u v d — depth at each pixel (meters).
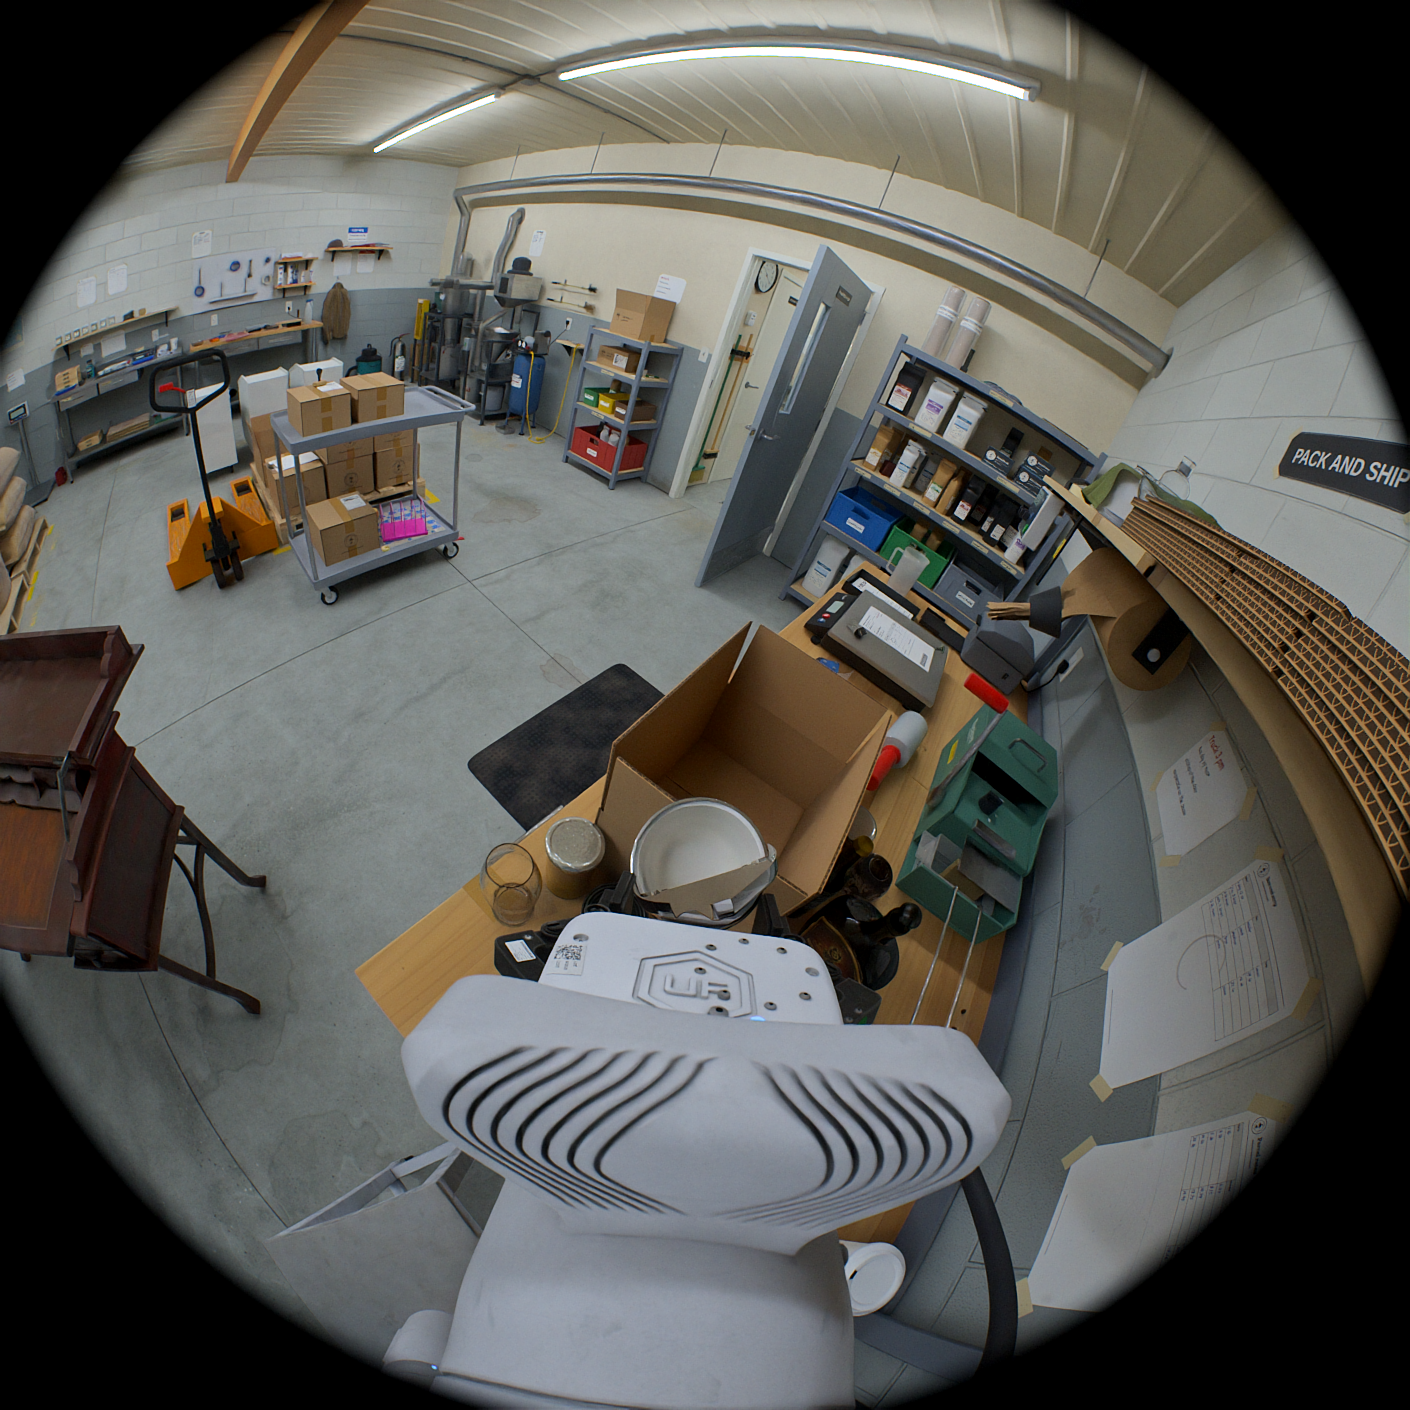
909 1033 0.054
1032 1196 0.216
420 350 4.083
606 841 0.543
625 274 3.019
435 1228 0.251
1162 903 0.383
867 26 0.517
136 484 1.971
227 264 2.092
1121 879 0.497
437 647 1.936
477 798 1.518
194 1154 0.339
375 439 2.243
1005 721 0.811
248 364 3.064
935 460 2.413
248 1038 0.686
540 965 0.152
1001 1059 0.444
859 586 1.457
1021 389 1.967
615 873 0.577
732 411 3.772
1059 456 2.001
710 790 0.739
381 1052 0.849
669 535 3.270
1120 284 1.285
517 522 2.851
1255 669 0.120
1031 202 1.216
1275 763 0.287
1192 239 0.609
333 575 1.785
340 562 1.886
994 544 2.179
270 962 0.871
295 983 0.869
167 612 1.467
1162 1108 0.175
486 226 3.468
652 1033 0.052
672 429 3.489
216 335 2.527
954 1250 0.217
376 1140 0.663
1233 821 0.326
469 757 1.620
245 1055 0.647
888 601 1.450
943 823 0.704
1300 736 0.079
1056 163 0.801
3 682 0.289
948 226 1.699
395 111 1.437
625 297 2.734
